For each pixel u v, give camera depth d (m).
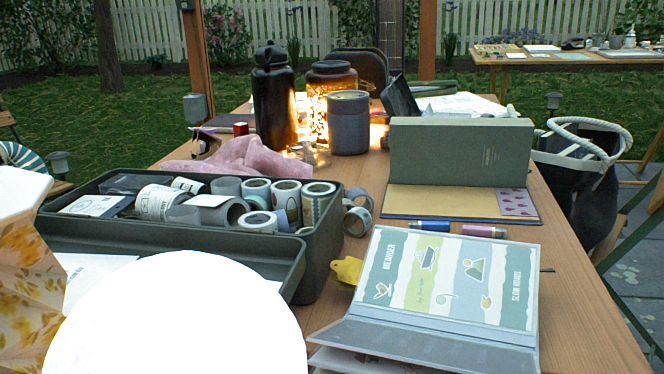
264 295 0.287
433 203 0.783
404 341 0.446
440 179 0.843
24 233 0.288
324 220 0.570
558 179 1.075
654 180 1.324
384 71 1.475
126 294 0.257
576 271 0.600
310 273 0.541
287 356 0.272
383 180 0.899
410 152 0.826
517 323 0.483
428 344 0.445
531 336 0.472
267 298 0.287
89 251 0.569
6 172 0.331
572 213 1.108
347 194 0.762
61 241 0.593
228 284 0.273
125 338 0.240
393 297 0.527
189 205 0.592
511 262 0.527
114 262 0.546
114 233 0.574
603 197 1.217
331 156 1.034
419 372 0.410
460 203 0.779
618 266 1.973
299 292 0.547
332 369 0.406
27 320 0.293
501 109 1.307
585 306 0.536
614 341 0.483
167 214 0.581
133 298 0.255
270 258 0.531
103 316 0.251
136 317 0.247
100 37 5.682
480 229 0.685
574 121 1.192
